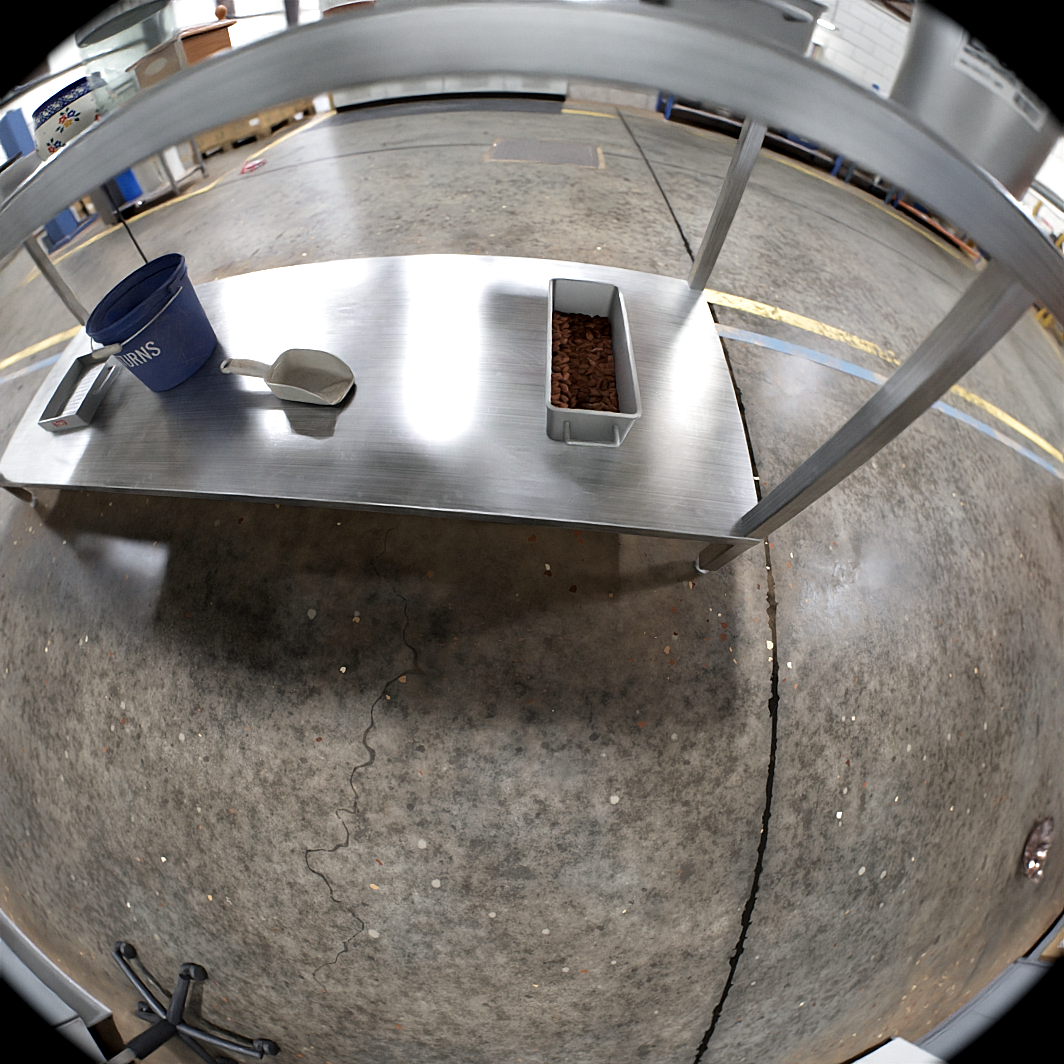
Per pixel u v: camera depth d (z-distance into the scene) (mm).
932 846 514
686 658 714
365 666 689
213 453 614
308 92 91
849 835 562
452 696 678
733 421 671
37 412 673
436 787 617
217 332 740
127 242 1501
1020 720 615
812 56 1356
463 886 548
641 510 597
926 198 91
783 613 749
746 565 785
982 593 776
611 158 1681
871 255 1560
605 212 1329
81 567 715
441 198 1348
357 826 580
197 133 93
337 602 729
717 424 666
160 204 1767
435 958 480
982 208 74
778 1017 365
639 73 87
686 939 498
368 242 1194
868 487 879
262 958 429
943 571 798
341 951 467
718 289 1148
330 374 672
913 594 771
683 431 655
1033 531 884
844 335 1131
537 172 1505
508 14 65
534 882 555
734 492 616
